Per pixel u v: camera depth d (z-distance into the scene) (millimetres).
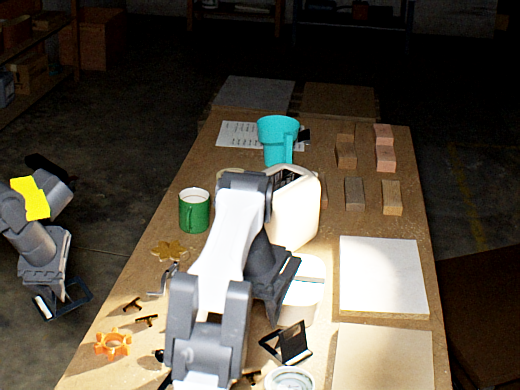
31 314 2458
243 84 4564
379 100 4858
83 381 1092
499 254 2130
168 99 4858
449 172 3688
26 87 4501
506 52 6126
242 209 811
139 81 5236
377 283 1363
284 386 1078
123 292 1366
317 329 1246
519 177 3582
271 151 1941
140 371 1127
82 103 4751
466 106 4721
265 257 929
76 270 2777
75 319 2447
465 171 3692
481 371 1572
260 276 939
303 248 1540
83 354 1165
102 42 5396
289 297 1256
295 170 1581
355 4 6356
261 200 835
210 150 2083
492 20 6541
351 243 1526
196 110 4655
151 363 1150
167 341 675
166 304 1330
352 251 1492
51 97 4856
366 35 6668
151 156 3927
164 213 1702
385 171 1925
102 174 3685
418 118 4507
